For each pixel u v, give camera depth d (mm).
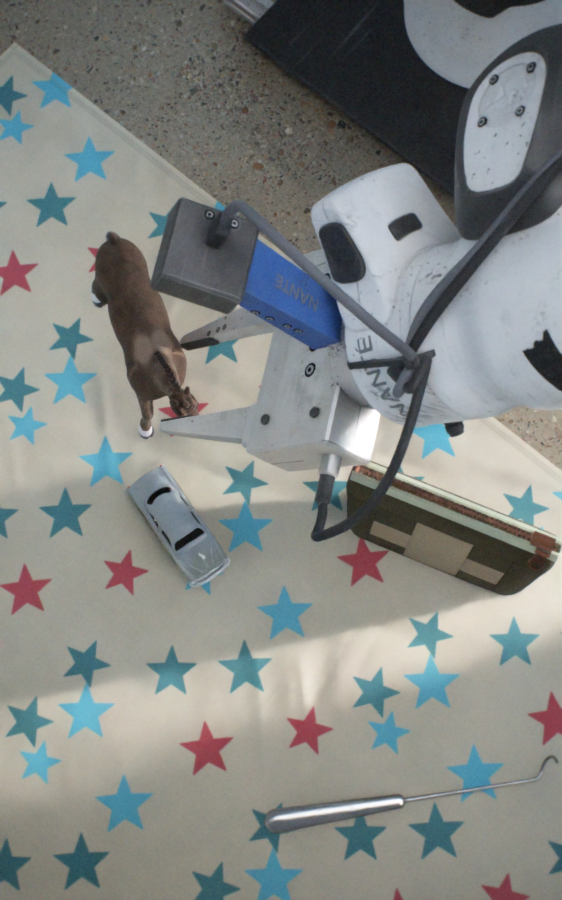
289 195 1160
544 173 600
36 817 1032
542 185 601
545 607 1068
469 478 1095
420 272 668
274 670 1058
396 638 1063
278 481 1096
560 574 1075
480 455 1100
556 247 605
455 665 1058
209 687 1055
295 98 1183
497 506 1089
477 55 1120
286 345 774
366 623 1067
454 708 1049
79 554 1083
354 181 690
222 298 666
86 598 1074
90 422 1110
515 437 1103
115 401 1115
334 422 723
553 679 1054
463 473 1096
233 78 1189
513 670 1056
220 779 1038
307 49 1165
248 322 831
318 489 732
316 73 1160
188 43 1198
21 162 1170
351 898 1015
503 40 1099
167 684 1056
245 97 1184
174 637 1066
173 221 664
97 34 1201
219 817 1031
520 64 642
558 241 605
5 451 1105
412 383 650
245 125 1177
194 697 1054
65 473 1100
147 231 1152
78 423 1110
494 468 1097
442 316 651
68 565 1081
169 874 1021
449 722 1047
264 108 1181
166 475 1077
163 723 1049
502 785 1031
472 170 641
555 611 1067
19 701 1054
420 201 704
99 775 1040
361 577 1076
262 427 764
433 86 1155
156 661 1061
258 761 1041
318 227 688
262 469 1099
